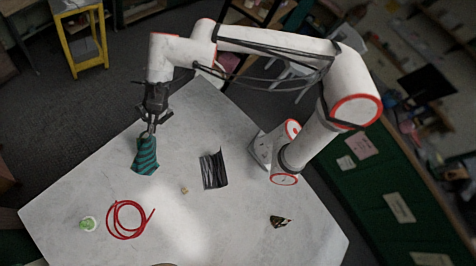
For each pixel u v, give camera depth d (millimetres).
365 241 1014
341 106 238
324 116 302
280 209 671
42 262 953
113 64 1958
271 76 1932
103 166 778
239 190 721
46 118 1693
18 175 1469
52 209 704
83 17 2028
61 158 1533
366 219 976
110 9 2081
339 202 1248
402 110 679
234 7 1106
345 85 225
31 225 674
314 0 1586
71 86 1842
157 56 469
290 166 505
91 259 626
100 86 1834
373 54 1305
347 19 1464
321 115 311
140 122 860
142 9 2252
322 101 300
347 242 549
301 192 694
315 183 1364
